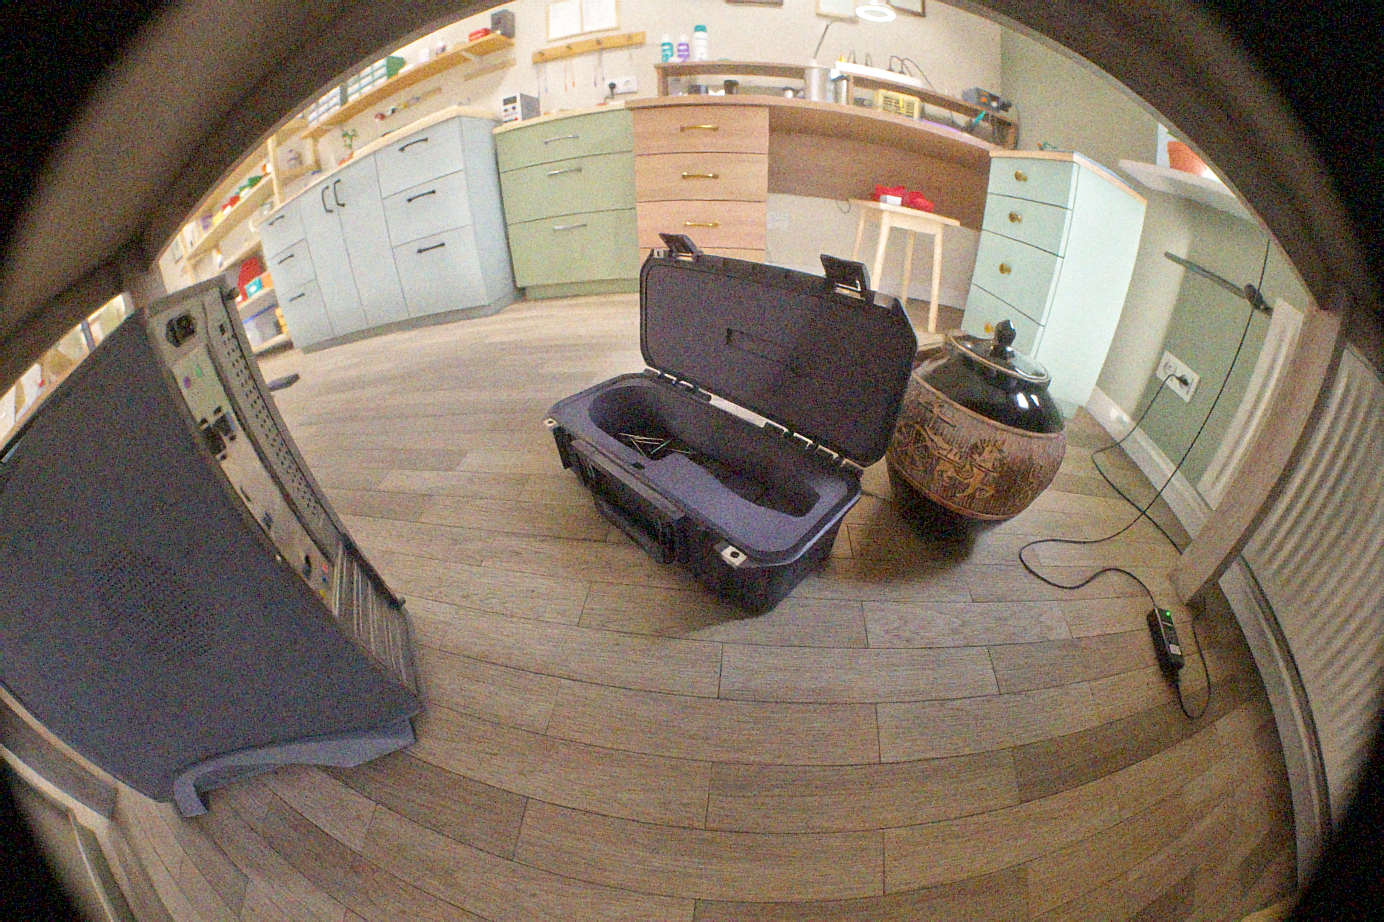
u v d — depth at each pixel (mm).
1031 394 382
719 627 483
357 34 112
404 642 408
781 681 428
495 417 868
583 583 534
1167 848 143
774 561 405
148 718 136
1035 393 381
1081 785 267
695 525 453
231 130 128
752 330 538
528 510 639
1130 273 538
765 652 456
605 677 437
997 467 399
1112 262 545
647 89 1222
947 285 1654
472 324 1477
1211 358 400
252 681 221
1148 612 411
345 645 271
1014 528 579
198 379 136
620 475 512
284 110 143
